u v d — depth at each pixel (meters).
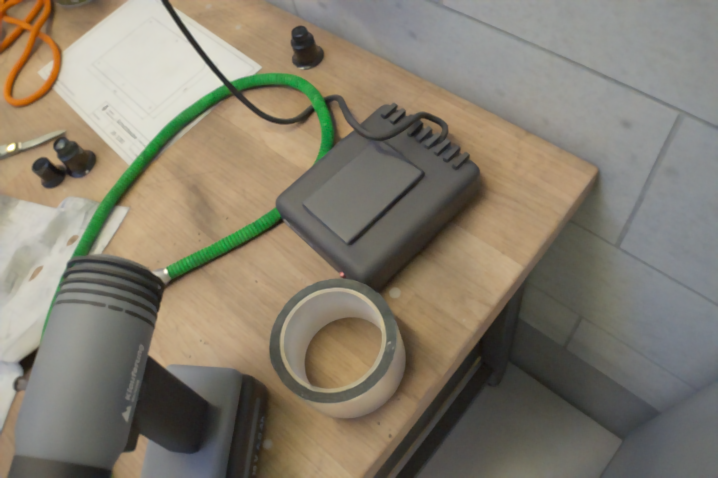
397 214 0.535
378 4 0.621
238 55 0.744
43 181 0.691
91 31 0.827
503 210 0.574
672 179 0.519
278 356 0.471
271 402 0.523
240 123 0.689
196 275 0.600
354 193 0.544
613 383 1.015
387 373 0.453
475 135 0.622
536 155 0.597
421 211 0.532
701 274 0.597
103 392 0.303
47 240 0.642
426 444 1.139
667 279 0.649
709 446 0.583
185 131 0.698
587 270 0.764
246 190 0.641
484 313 0.528
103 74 0.776
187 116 0.693
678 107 0.450
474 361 1.160
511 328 0.983
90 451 0.292
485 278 0.544
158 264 0.615
